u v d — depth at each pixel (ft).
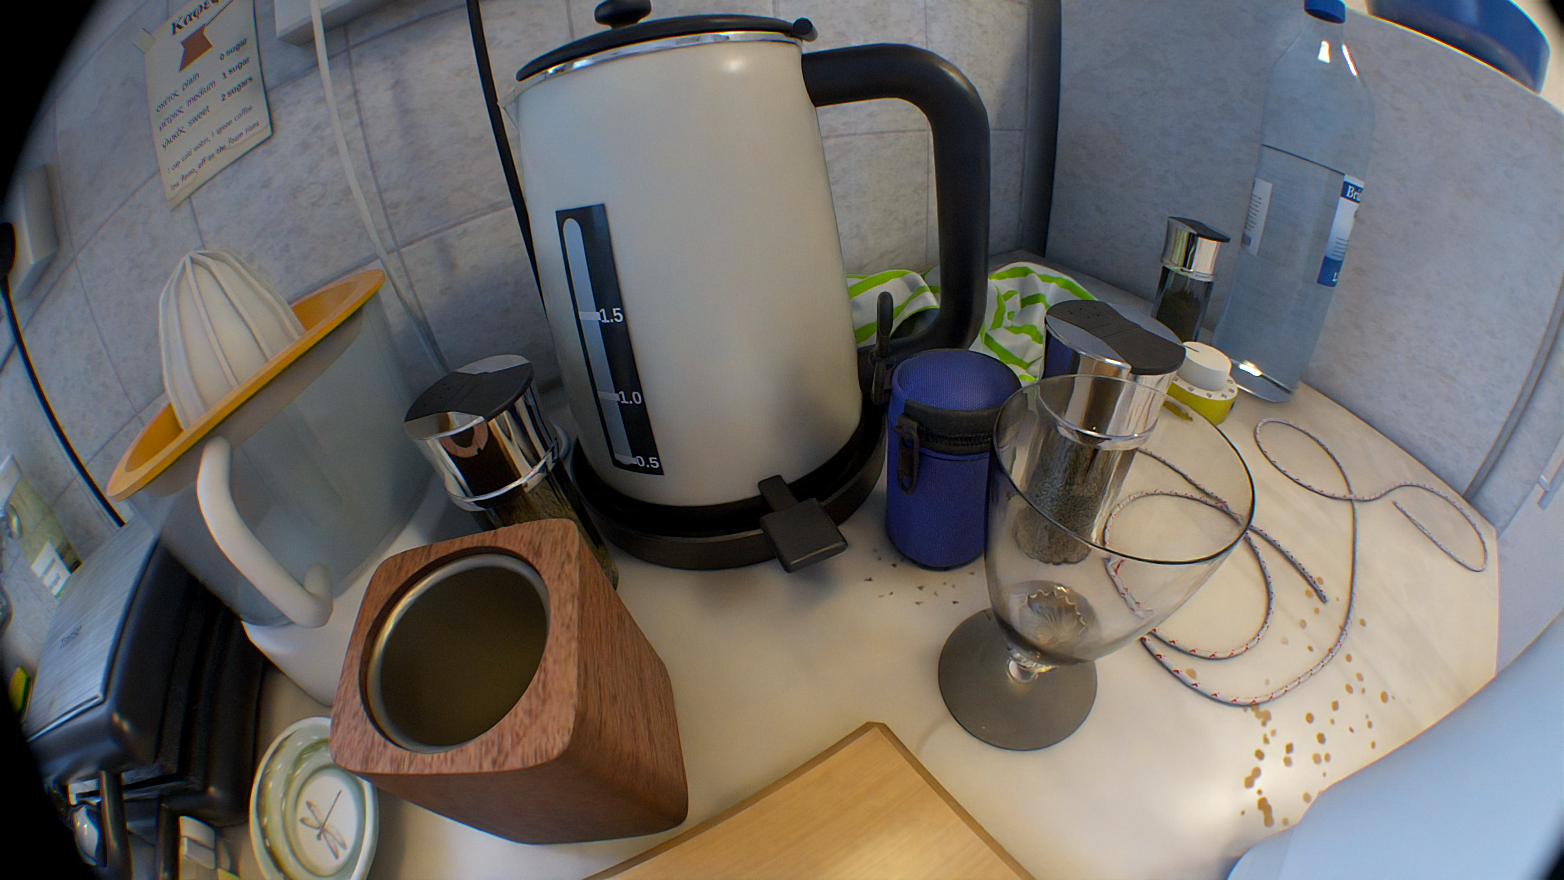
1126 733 0.481
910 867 0.357
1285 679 0.471
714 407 0.618
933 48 1.193
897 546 0.727
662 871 0.357
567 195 0.475
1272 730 0.422
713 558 0.717
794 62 0.496
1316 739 0.385
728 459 0.662
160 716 0.184
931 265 1.659
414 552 0.406
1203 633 0.565
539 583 0.392
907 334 0.940
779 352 0.621
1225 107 0.933
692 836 0.391
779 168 0.522
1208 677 0.511
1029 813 0.430
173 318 0.246
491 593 0.439
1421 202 0.535
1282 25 0.634
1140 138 1.230
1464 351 0.544
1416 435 0.742
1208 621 0.577
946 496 0.611
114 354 0.349
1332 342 0.937
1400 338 0.730
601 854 0.409
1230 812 0.361
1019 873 0.338
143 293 0.382
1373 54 0.451
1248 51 0.771
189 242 0.444
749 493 0.705
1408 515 0.612
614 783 0.323
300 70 0.455
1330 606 0.534
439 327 0.959
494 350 1.067
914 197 1.470
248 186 0.504
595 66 0.392
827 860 0.369
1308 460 0.802
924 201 1.497
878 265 1.546
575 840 0.405
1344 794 0.201
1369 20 0.398
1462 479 0.606
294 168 0.566
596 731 0.312
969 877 0.341
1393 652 0.424
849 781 0.434
